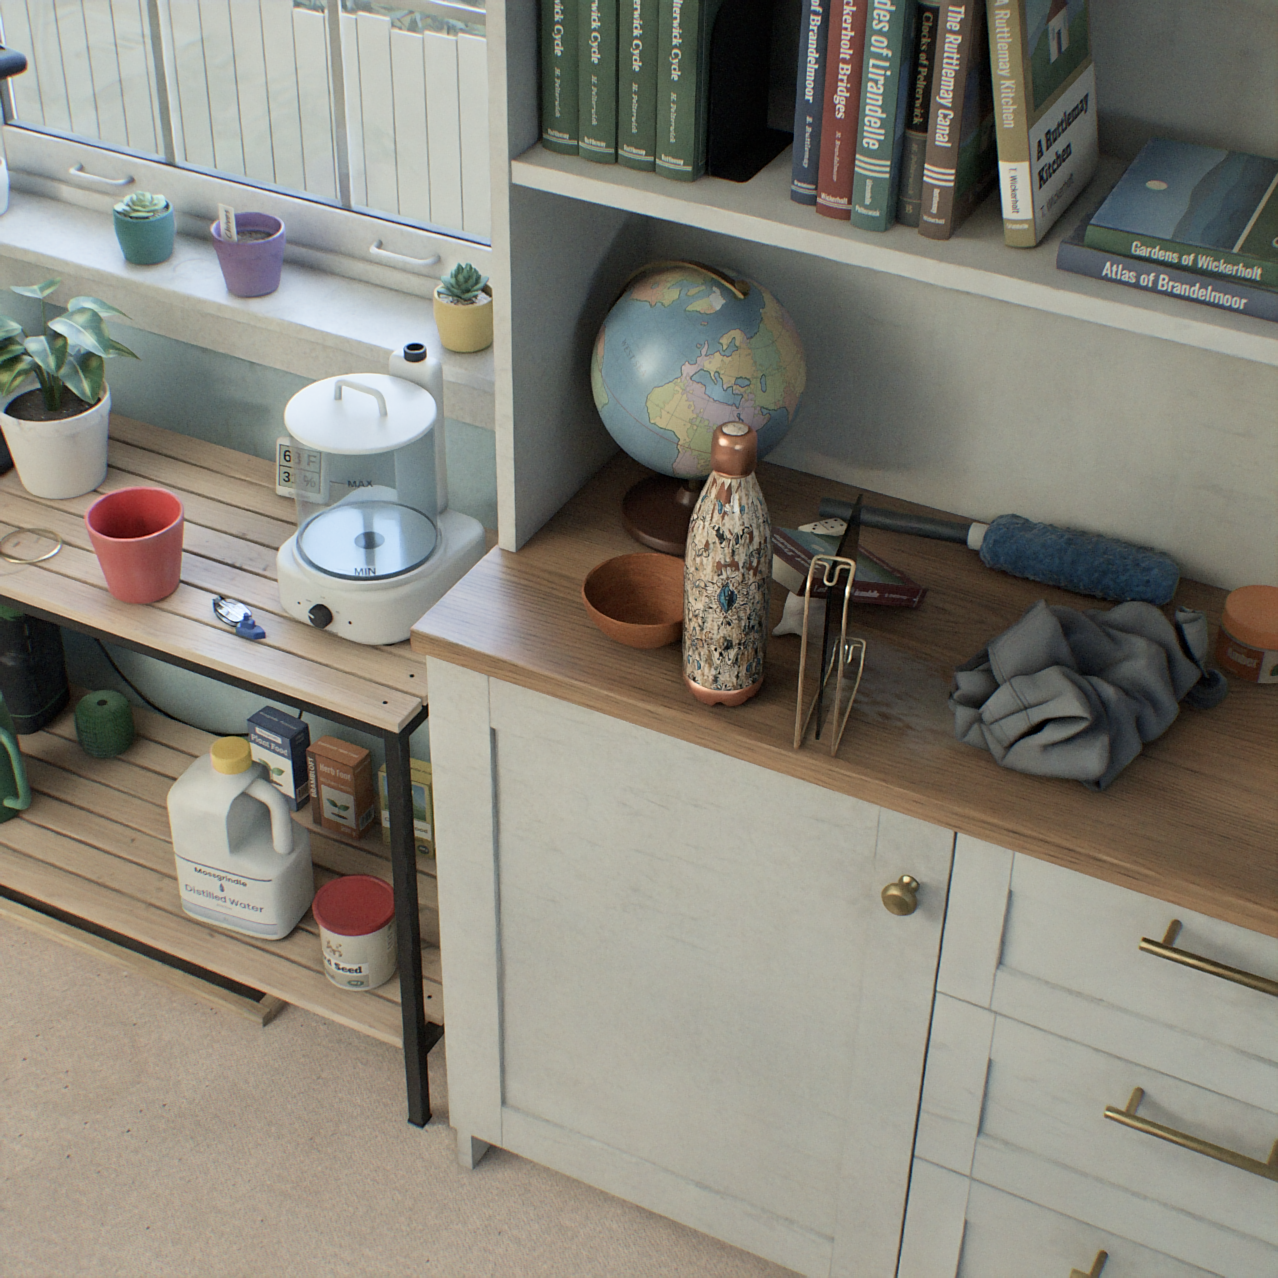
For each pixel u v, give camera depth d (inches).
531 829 86.99
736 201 74.93
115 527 96.72
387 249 102.40
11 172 110.55
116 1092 105.51
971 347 85.33
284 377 104.73
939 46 69.22
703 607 76.54
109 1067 106.78
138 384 109.66
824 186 73.54
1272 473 82.21
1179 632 78.70
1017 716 75.01
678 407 81.49
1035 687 75.15
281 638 94.10
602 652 81.83
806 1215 91.79
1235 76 74.97
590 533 88.21
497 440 84.31
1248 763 77.21
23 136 109.40
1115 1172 81.98
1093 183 76.55
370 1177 101.62
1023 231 71.88
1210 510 84.25
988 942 78.37
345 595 92.15
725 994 86.83
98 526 95.73
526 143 78.02
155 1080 106.16
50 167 109.67
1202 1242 81.37
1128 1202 82.06
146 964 111.38
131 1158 102.29
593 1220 99.85
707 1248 98.70
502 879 89.42
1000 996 79.51
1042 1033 79.51
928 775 76.40
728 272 83.37
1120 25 75.89
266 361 103.95
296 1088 105.89
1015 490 87.85
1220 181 72.72
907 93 71.18
